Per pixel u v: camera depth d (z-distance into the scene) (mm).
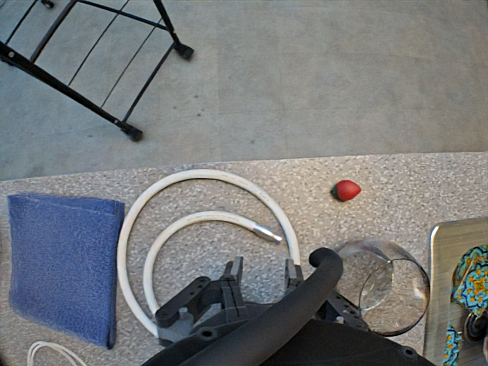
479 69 1201
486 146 1165
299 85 1255
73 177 333
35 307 302
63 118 1326
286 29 1286
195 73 1294
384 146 1205
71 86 1341
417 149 1193
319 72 1255
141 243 319
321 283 52
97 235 310
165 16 984
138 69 1318
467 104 1191
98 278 305
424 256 296
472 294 420
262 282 307
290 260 237
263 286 306
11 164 1331
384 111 1219
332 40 1266
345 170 311
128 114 1157
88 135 1305
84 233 312
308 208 310
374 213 305
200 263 313
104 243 308
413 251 297
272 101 1257
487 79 1193
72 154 1303
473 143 1173
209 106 1274
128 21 1353
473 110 1186
